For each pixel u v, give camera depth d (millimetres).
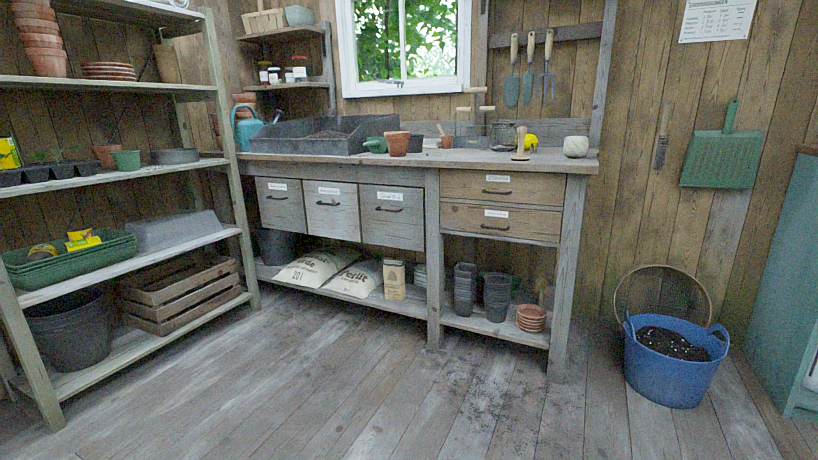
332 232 1773
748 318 1594
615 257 1768
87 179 1310
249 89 2219
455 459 1151
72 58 1524
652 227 1662
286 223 1900
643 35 1484
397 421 1300
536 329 1498
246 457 1180
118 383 1530
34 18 1193
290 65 2313
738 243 1537
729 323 1632
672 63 1468
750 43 1351
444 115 1953
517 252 1984
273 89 2193
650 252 1694
